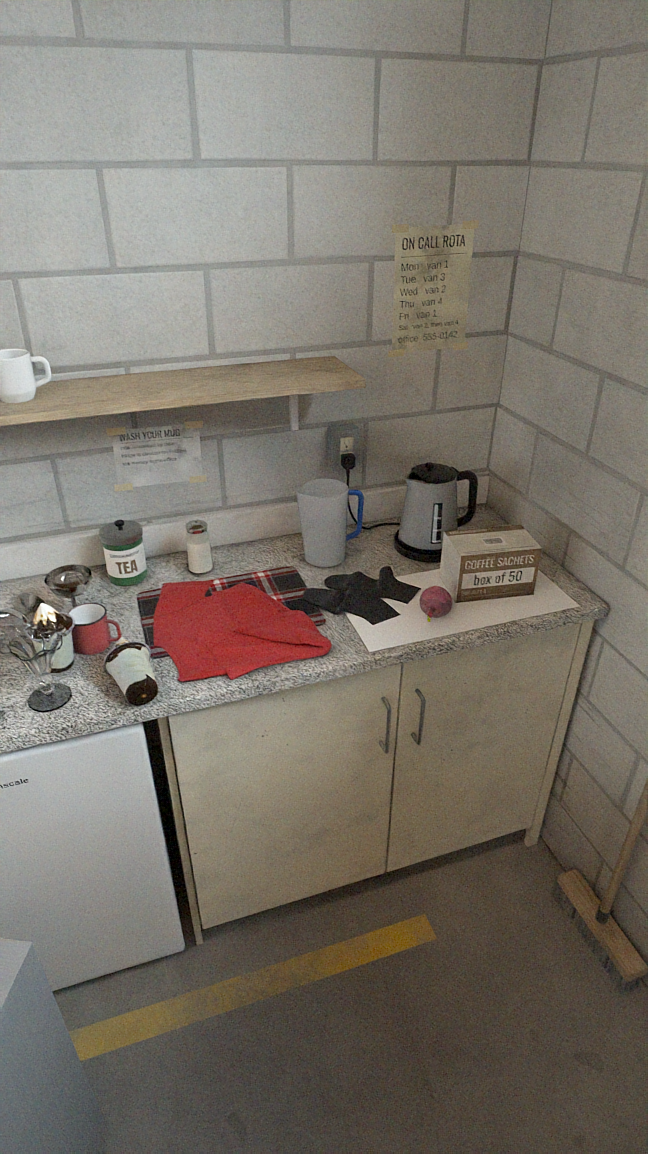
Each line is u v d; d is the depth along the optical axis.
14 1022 1.082
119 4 1.262
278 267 1.589
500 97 1.559
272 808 1.639
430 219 1.646
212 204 1.479
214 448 1.759
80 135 1.342
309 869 1.809
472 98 1.541
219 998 1.735
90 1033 1.662
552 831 2.071
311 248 1.590
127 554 1.662
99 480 1.702
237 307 1.603
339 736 1.589
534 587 1.664
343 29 1.396
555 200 1.589
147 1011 1.707
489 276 1.768
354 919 1.916
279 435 1.799
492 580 1.629
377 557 1.830
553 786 2.026
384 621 1.582
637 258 1.389
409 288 1.712
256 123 1.430
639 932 1.750
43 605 1.360
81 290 1.479
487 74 1.526
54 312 1.483
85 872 1.528
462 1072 1.595
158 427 1.681
